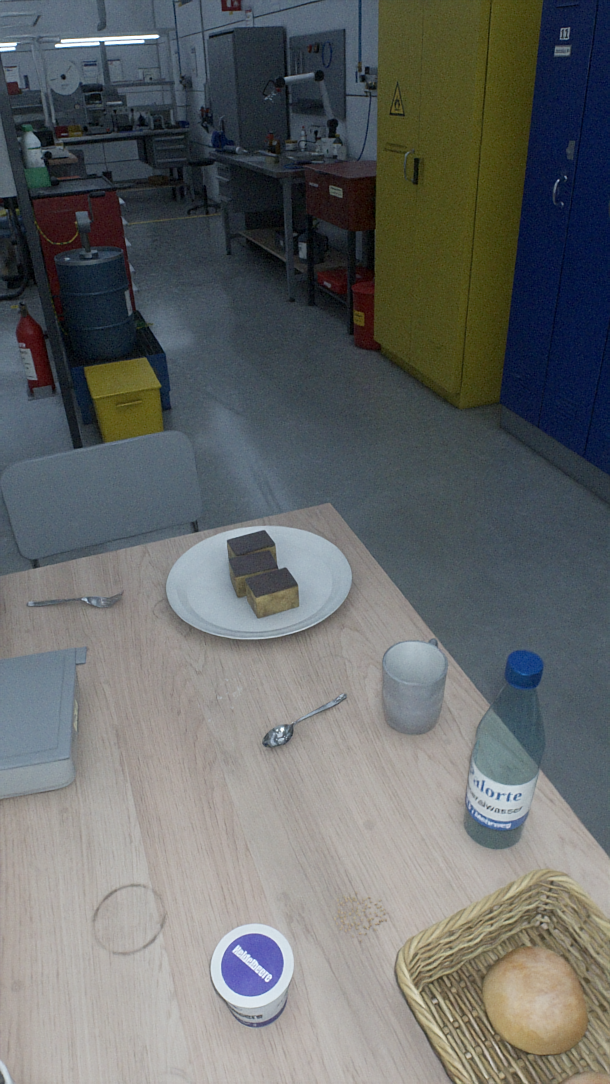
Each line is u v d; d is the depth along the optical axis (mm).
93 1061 604
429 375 3609
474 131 2811
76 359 3433
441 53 2867
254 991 589
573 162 2460
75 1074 595
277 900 725
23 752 812
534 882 658
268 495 2874
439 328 3410
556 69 2423
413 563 2457
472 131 2808
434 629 2172
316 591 1143
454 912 707
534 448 3109
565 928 666
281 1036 618
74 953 684
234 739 905
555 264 2679
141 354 3465
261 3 6221
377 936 691
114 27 10132
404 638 1051
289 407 3593
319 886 737
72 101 10445
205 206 8534
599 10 2180
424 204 3276
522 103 2813
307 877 746
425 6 2889
